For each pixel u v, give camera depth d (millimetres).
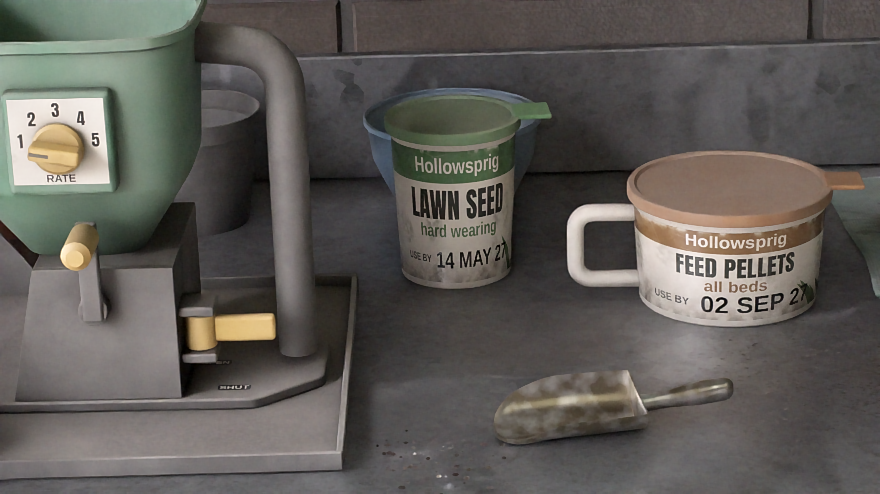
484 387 1538
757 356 1574
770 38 1935
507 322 1644
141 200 1452
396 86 1923
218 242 1816
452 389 1536
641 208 1624
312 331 1546
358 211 1876
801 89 1925
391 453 1444
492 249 1703
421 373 1563
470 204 1680
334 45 1937
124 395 1503
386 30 1931
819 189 1635
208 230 1829
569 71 1919
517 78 1921
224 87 1923
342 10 1931
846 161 1948
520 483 1402
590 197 1892
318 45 1937
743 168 1683
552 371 1560
